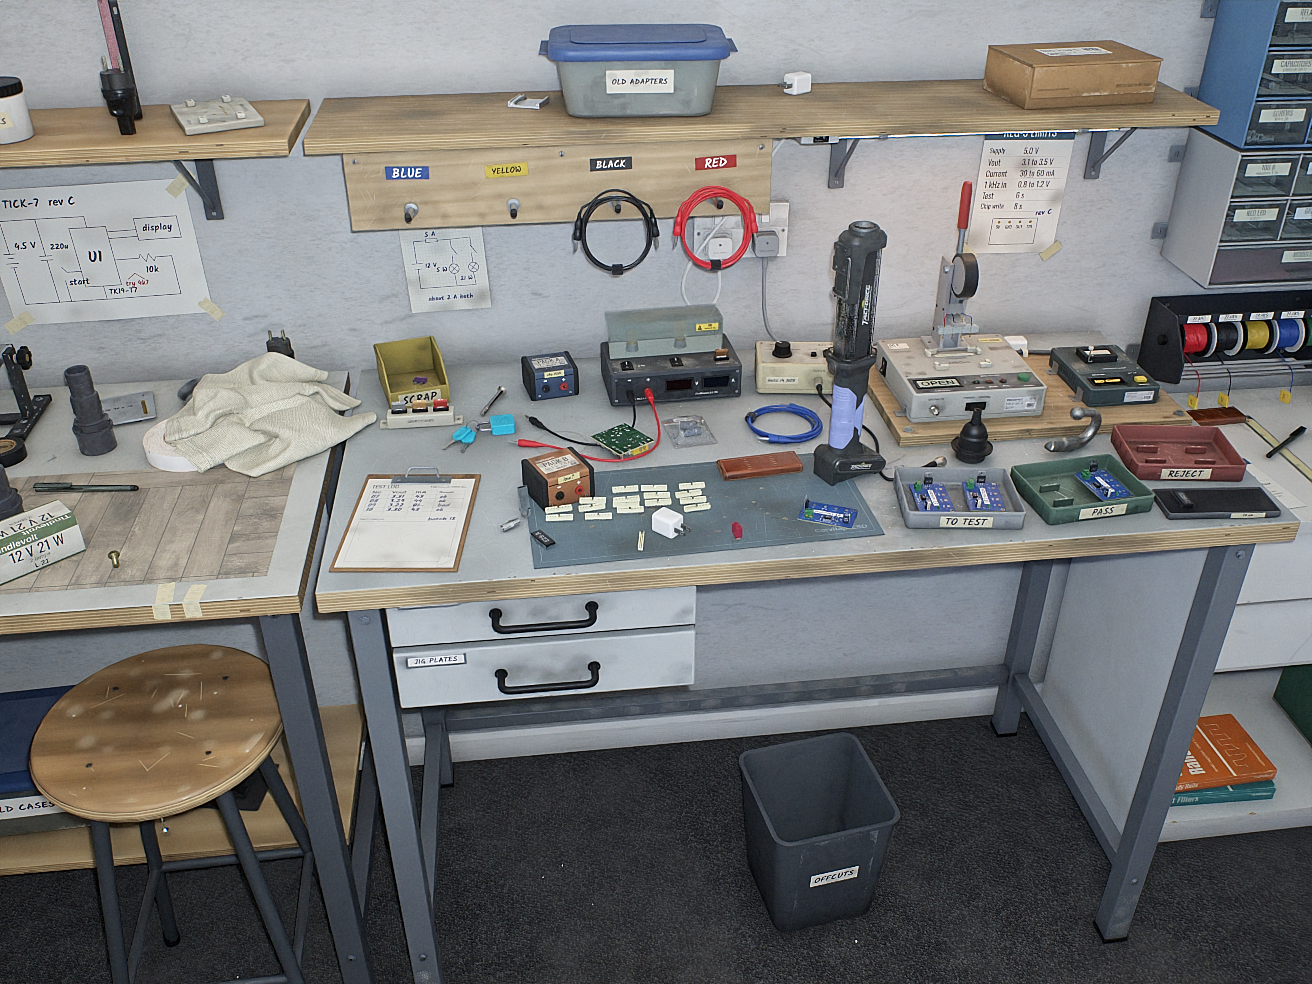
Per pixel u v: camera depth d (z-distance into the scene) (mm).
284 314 1835
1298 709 2301
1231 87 1735
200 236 1754
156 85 1634
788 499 1543
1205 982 1927
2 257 1732
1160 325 1983
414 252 1806
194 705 1591
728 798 2277
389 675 1498
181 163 1564
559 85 1703
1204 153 1816
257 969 1951
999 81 1669
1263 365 1952
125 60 1522
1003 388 1681
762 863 2009
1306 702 2274
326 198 1748
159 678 1637
